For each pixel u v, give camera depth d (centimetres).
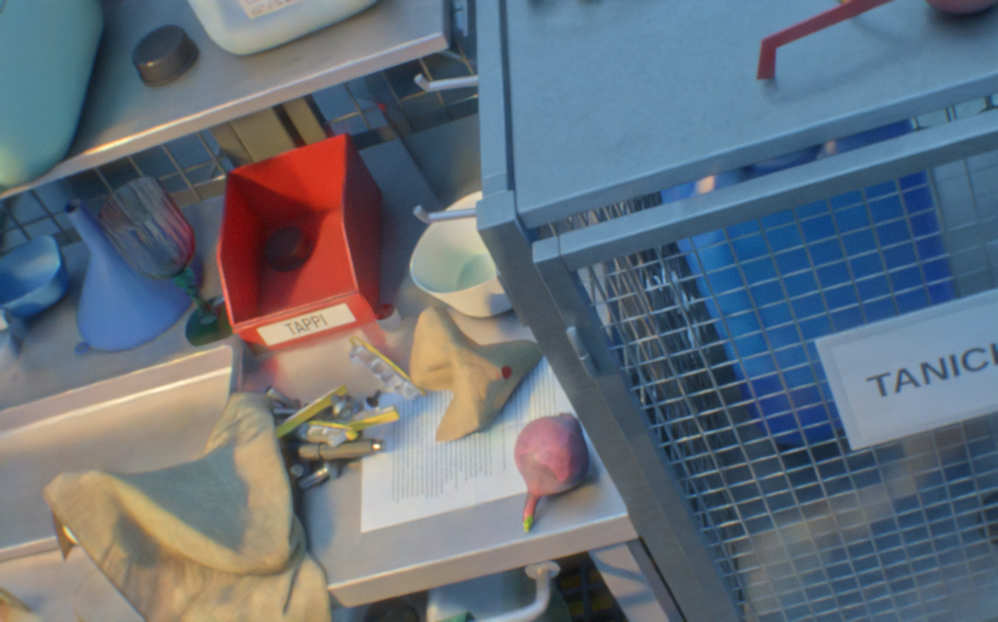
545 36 131.1
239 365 181.1
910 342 126.0
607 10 130.5
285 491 166.6
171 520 159.4
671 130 118.9
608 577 168.5
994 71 111.3
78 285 206.7
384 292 185.6
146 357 193.0
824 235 156.7
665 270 121.0
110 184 236.1
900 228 158.0
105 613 169.3
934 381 129.3
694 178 117.3
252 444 168.4
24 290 209.1
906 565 167.7
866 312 165.0
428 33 159.7
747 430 186.3
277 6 161.9
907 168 113.5
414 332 179.8
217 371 186.1
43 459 187.6
